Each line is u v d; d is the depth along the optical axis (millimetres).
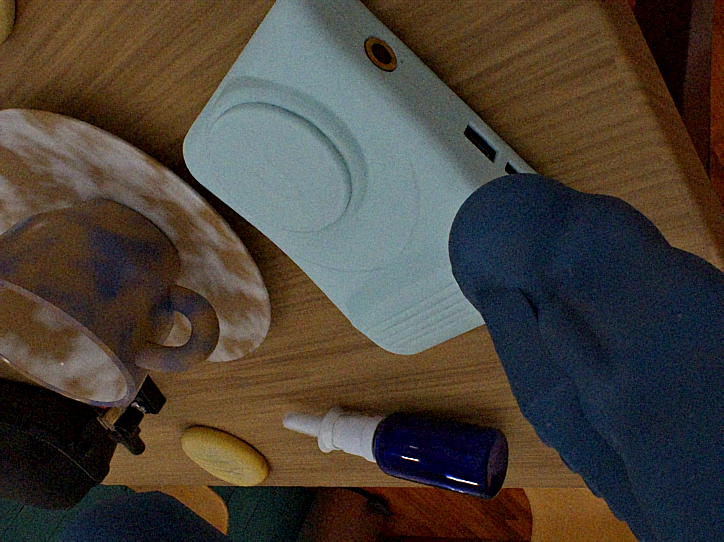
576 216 75
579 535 885
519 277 74
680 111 363
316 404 362
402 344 219
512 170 183
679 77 387
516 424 304
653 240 67
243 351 307
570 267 72
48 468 461
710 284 54
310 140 165
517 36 166
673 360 52
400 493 2310
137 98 232
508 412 299
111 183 263
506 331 68
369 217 187
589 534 874
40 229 240
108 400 274
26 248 232
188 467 529
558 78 171
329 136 166
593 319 61
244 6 188
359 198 180
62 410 477
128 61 220
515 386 60
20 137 248
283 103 163
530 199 75
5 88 253
